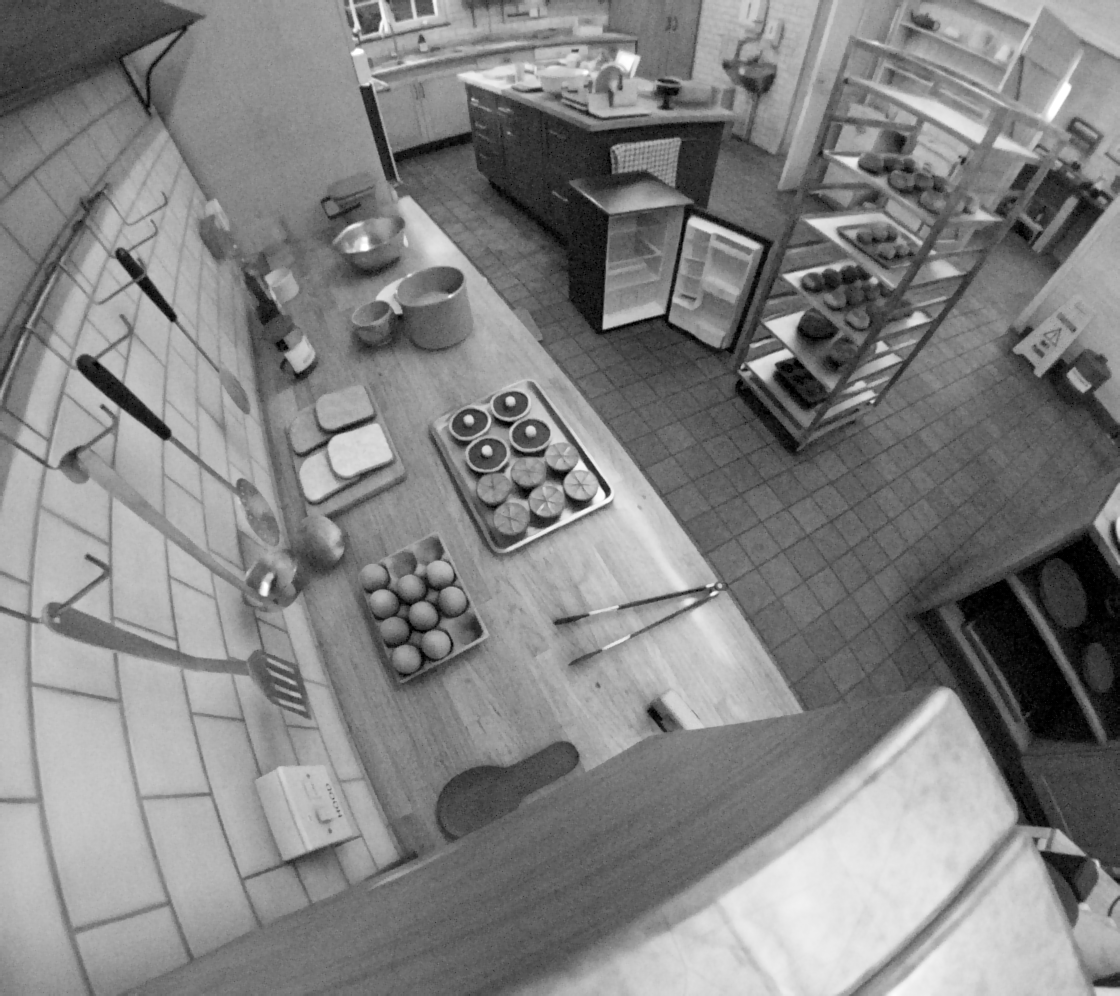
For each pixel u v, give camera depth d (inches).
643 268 81.86
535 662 25.85
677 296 77.30
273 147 34.66
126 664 10.34
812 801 2.10
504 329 35.99
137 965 5.81
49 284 8.62
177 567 14.99
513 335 35.67
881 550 67.62
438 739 24.25
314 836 13.62
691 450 74.25
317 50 27.68
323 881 14.30
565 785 11.95
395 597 25.61
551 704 24.99
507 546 28.40
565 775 23.59
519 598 27.23
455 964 2.28
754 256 60.85
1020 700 51.14
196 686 13.31
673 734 9.42
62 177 10.50
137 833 7.96
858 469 73.48
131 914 6.48
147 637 11.77
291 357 32.04
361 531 28.98
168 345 19.61
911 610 63.15
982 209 36.66
